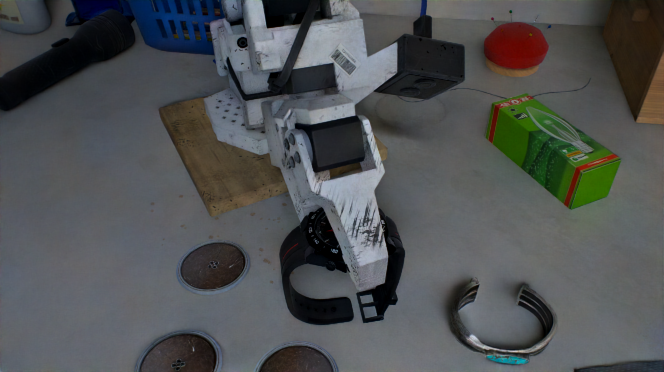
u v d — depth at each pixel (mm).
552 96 571
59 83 608
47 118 555
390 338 354
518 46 582
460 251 410
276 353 343
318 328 361
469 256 406
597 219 434
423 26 339
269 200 457
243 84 430
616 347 348
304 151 288
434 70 327
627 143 508
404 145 512
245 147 484
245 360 344
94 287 391
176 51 657
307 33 296
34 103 577
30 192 470
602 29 685
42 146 520
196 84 602
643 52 532
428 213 442
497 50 592
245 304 377
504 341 352
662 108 519
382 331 359
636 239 417
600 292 380
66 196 465
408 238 421
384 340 353
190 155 482
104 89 597
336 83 306
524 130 465
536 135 455
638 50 546
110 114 559
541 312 356
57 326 367
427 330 359
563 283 386
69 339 359
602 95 571
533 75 604
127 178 482
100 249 418
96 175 486
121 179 481
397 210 445
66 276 399
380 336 356
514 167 484
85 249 419
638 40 549
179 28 630
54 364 345
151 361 340
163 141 523
